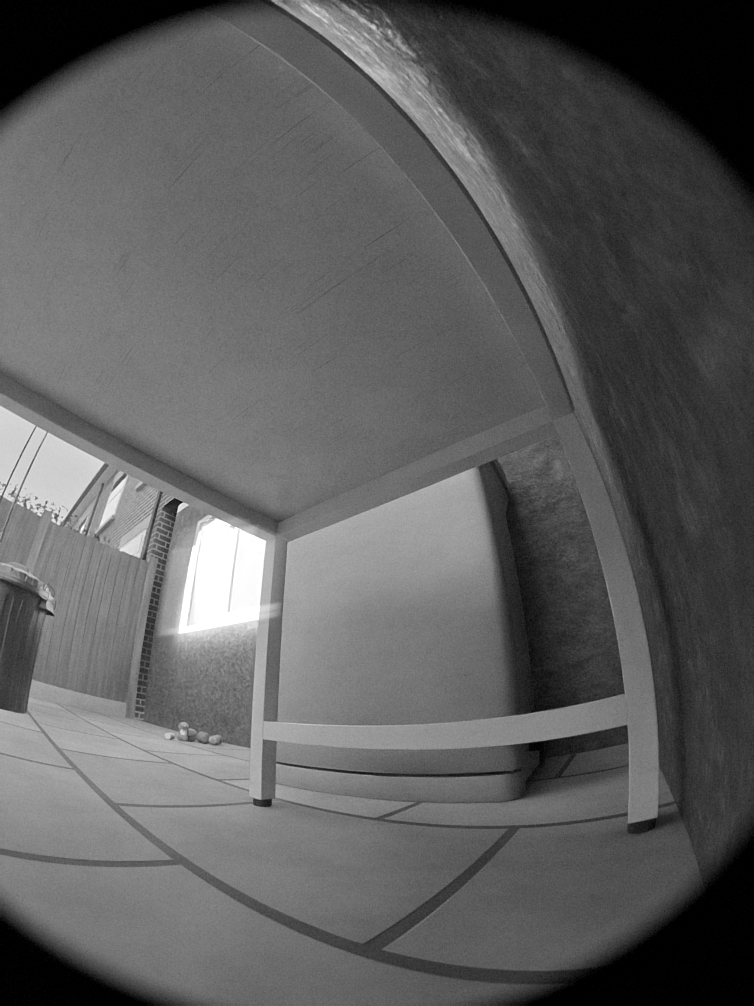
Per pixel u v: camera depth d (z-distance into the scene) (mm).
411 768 814
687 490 216
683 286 101
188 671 2876
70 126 201
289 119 265
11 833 219
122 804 516
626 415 351
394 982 115
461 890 271
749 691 118
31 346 509
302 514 1020
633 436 356
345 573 1212
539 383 563
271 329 547
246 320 530
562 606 1356
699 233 64
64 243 360
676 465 227
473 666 852
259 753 774
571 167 125
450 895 263
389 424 736
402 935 189
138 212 350
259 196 358
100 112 200
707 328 99
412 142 265
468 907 227
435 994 93
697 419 154
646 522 439
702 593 223
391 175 333
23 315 448
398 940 181
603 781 588
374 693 973
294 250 431
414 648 967
